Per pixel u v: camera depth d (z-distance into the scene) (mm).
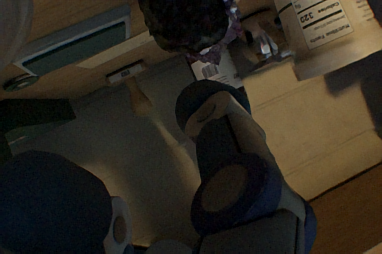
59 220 56
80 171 67
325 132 653
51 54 243
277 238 52
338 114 655
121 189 623
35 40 234
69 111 533
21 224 54
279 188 57
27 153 62
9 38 115
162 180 629
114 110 620
